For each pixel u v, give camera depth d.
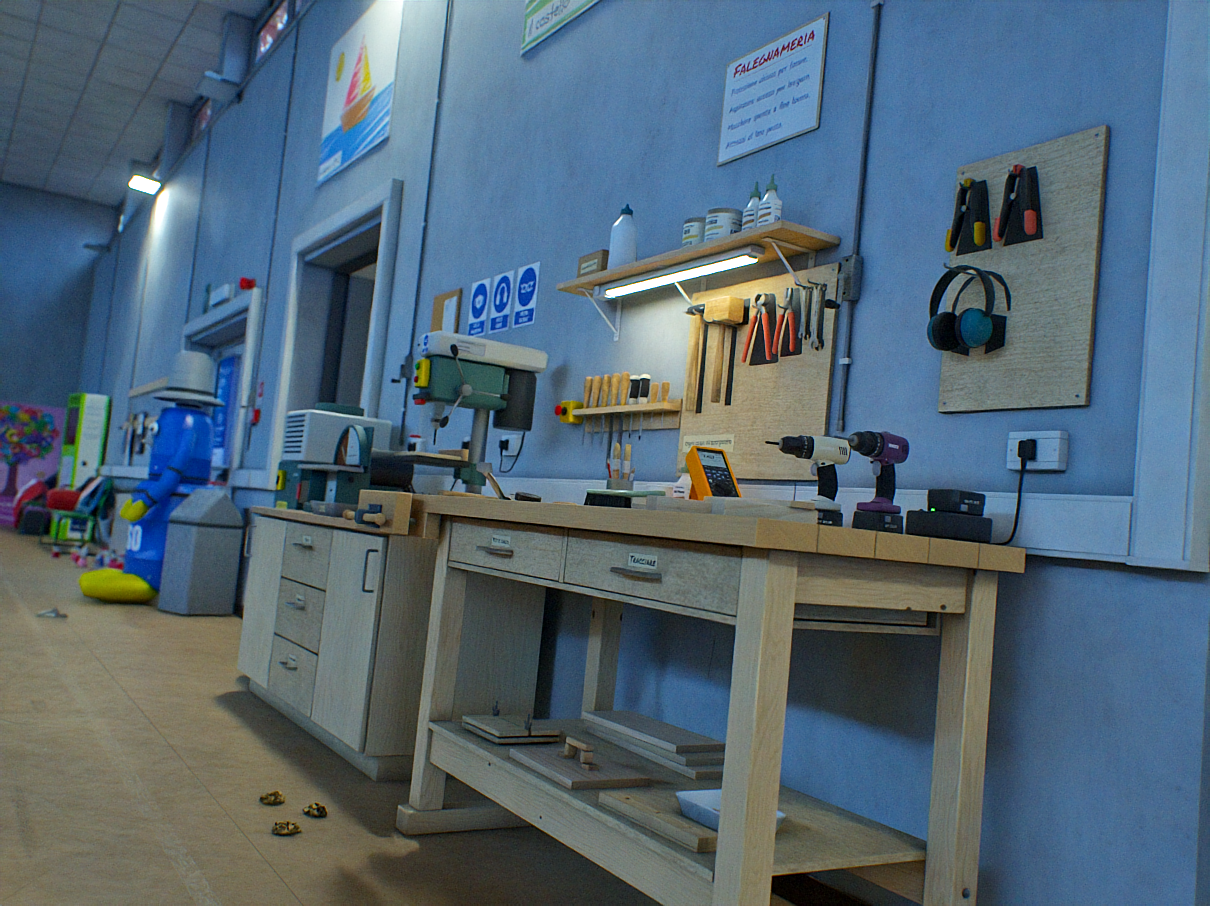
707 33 3.399
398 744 3.399
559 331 3.992
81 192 17.480
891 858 2.050
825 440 2.441
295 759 3.549
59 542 13.539
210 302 9.168
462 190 4.948
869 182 2.703
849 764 2.526
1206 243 1.898
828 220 2.814
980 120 2.428
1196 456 1.866
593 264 3.499
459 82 5.137
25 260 17.459
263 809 2.958
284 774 3.346
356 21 6.720
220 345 9.988
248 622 4.613
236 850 2.603
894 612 2.067
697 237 3.070
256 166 8.629
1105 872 1.975
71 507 12.253
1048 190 2.234
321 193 6.939
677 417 3.261
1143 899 1.912
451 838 2.857
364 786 3.294
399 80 5.889
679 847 1.948
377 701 3.363
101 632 6.036
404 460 3.624
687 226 3.093
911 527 2.084
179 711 4.130
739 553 1.875
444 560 2.919
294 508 4.870
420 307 5.221
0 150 15.653
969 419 2.351
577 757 2.526
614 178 3.783
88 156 15.476
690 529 1.896
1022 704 2.158
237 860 2.534
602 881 2.633
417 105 5.598
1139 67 2.113
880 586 1.962
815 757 2.621
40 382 17.554
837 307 2.662
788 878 2.634
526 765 2.469
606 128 3.875
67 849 2.506
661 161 3.536
